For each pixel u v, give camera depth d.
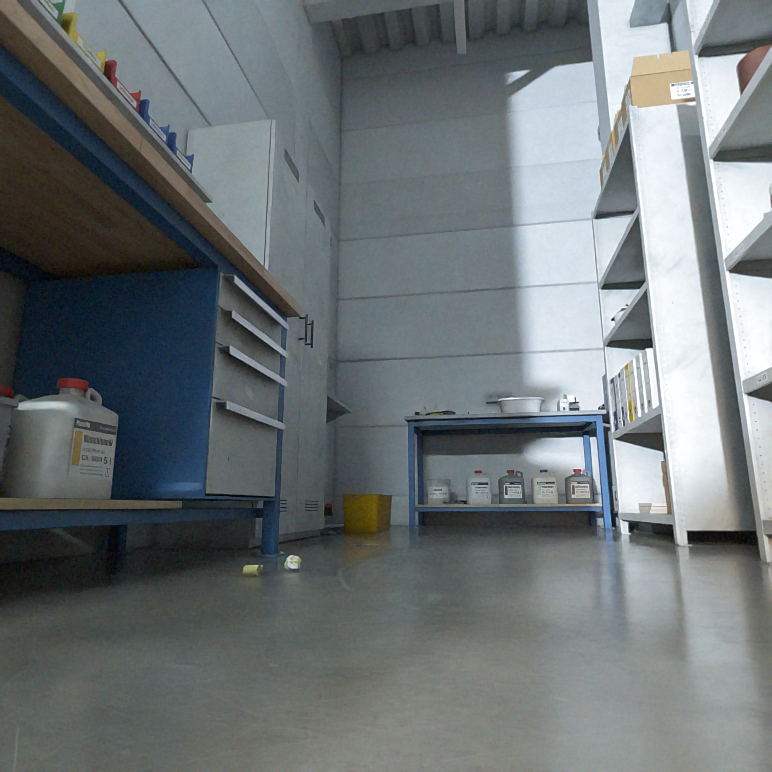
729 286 1.693
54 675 0.534
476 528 4.062
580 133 5.282
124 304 1.549
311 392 2.963
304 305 2.904
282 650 0.623
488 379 4.929
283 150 2.679
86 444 1.152
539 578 1.237
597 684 0.500
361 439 5.011
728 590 1.051
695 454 2.307
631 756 0.356
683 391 2.368
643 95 2.728
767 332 1.662
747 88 1.524
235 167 2.566
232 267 1.611
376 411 5.042
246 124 2.607
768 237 1.564
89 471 1.158
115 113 1.036
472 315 5.081
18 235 1.443
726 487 2.261
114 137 1.063
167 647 0.639
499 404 4.556
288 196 2.724
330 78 5.430
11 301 1.621
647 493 3.211
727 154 1.793
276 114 3.886
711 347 2.387
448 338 5.073
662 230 2.532
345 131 5.745
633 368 2.859
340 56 5.889
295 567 1.400
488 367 4.952
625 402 3.013
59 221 1.374
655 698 0.464
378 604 0.915
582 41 5.489
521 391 4.856
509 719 0.419
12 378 1.614
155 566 1.519
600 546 2.208
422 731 0.397
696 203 2.532
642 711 0.434
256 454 1.720
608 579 1.215
